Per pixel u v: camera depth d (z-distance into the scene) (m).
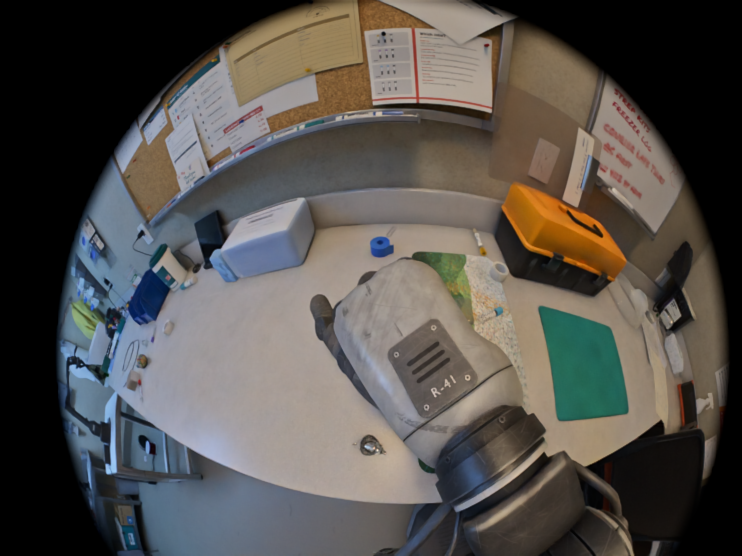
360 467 0.280
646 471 0.247
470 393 0.090
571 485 0.051
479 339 0.103
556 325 0.365
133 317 0.377
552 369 0.326
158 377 0.334
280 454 0.284
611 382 0.305
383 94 0.192
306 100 0.184
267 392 0.325
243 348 0.361
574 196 0.268
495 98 0.161
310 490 0.263
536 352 0.345
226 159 0.230
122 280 0.378
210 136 0.161
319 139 0.285
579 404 0.294
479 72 0.117
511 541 0.051
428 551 0.645
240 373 0.339
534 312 0.382
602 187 0.199
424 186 0.409
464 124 0.235
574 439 0.272
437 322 0.105
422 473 0.275
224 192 0.335
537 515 0.052
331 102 0.202
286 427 0.302
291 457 0.283
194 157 0.180
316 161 0.336
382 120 0.222
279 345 0.361
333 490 0.265
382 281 0.122
